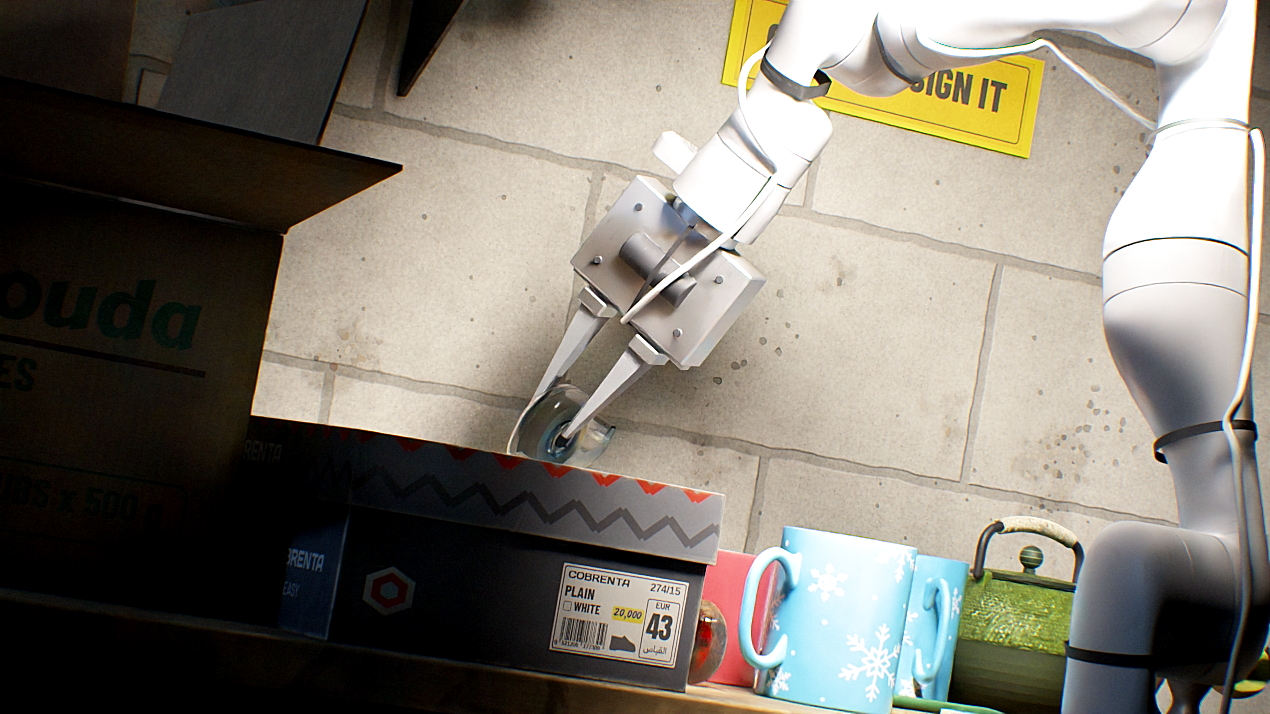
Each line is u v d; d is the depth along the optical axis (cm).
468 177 267.9
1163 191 204.4
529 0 270.1
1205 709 303.7
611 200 274.0
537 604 205.6
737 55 278.9
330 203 198.4
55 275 198.8
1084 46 295.8
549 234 271.4
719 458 279.3
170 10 255.8
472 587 203.4
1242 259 203.7
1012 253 292.7
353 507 199.4
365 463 199.4
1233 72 209.7
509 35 269.3
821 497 284.1
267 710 196.5
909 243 287.7
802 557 226.4
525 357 270.6
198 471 203.4
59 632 188.5
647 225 243.0
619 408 274.8
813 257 283.2
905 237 287.5
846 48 234.7
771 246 281.2
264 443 211.9
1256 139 208.0
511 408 270.1
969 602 271.8
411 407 266.0
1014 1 217.6
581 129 272.6
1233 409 198.6
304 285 261.5
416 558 201.5
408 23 265.1
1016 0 217.4
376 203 264.2
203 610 203.9
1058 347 295.2
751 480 280.8
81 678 191.1
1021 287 293.2
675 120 276.7
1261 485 306.2
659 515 209.2
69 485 199.5
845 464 285.1
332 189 195.4
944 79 288.6
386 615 200.7
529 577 205.3
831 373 284.3
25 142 190.4
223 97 226.0
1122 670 193.3
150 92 255.2
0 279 197.3
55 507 199.1
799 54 235.1
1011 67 291.8
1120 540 195.5
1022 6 216.8
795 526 282.9
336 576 199.2
